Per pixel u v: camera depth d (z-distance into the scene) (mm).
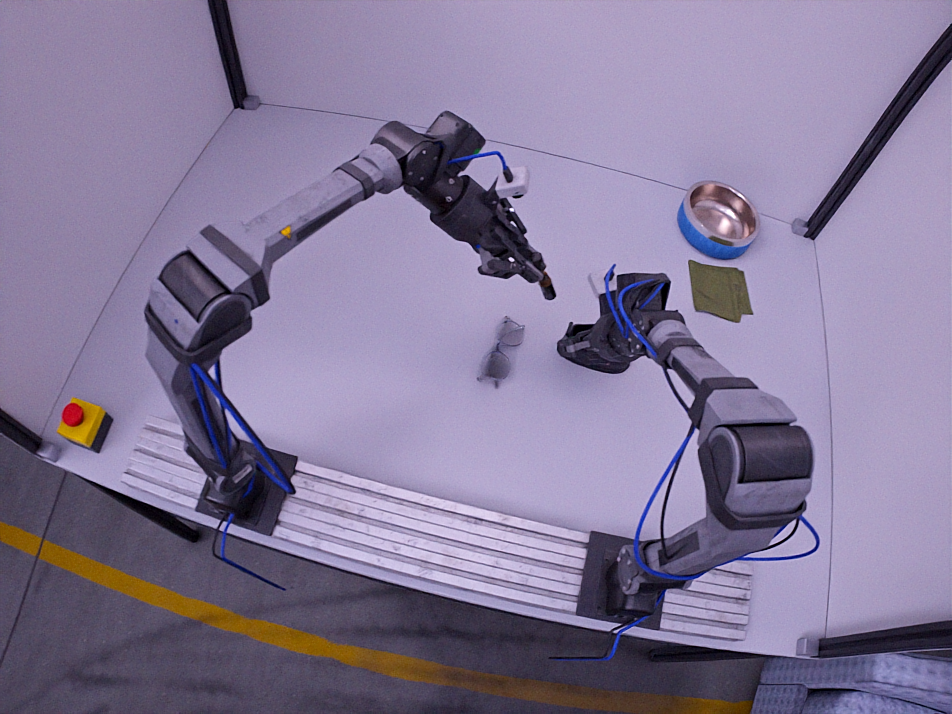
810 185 1120
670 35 923
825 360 1071
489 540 835
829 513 927
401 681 1440
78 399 859
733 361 1050
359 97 1219
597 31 958
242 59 1162
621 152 1201
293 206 543
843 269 1063
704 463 495
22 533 1487
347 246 1098
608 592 799
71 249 861
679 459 548
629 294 695
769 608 848
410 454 926
